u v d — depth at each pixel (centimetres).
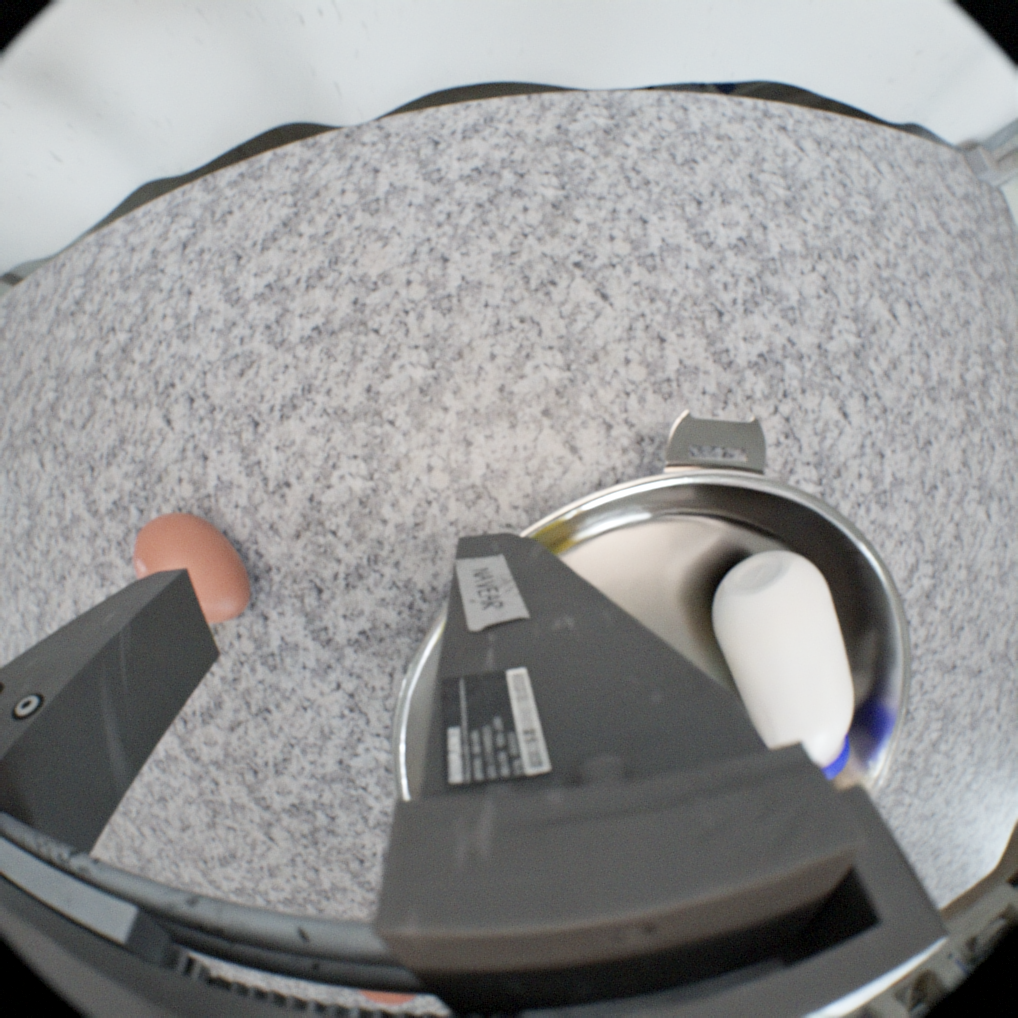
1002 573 27.3
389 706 28.8
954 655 27.7
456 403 28.3
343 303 28.3
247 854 29.6
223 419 28.7
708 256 27.6
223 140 27.0
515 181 27.8
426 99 43.0
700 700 5.1
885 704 23.6
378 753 29.0
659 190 27.6
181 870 30.0
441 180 28.0
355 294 28.3
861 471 27.7
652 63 24.7
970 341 27.0
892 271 27.1
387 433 28.4
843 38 19.2
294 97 24.9
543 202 27.8
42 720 5.2
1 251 25.3
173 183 45.6
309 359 28.5
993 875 108.1
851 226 27.2
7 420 29.4
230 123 25.7
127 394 28.9
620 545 27.5
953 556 27.5
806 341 27.6
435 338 28.2
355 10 17.8
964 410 27.2
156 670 8.8
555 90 43.5
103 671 7.1
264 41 18.6
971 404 27.2
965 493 27.4
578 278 27.9
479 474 28.3
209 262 28.5
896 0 12.6
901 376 27.4
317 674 28.9
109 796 6.2
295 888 29.6
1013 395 26.9
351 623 28.8
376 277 28.2
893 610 22.4
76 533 29.3
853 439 27.6
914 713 27.9
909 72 19.3
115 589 29.3
